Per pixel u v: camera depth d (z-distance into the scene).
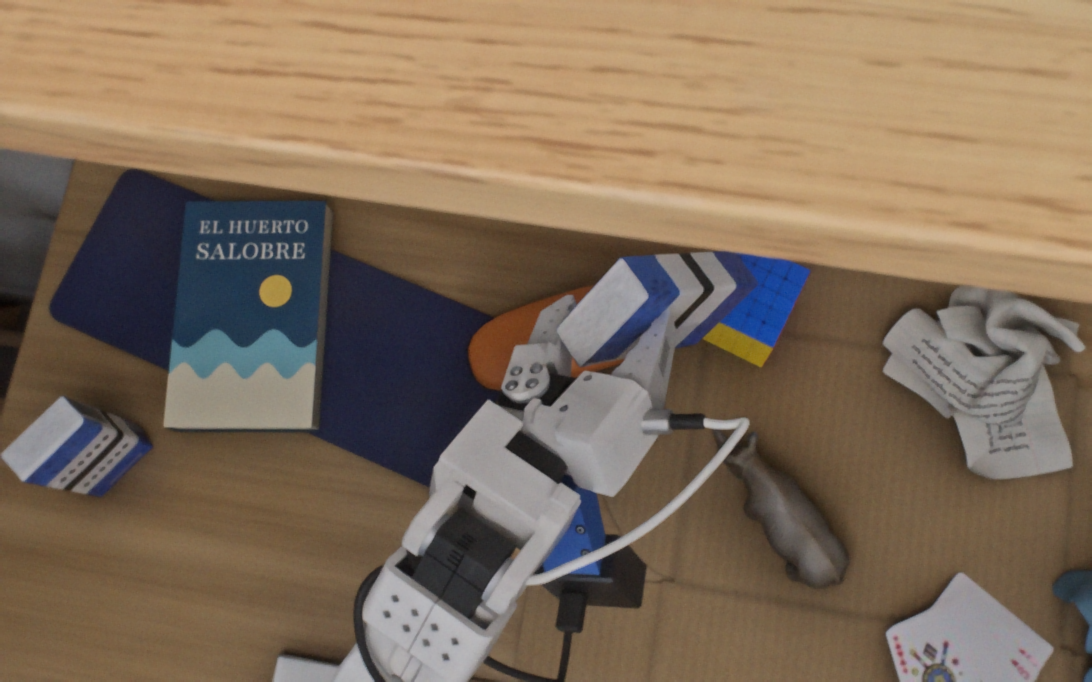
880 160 0.162
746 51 0.168
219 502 0.782
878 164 0.162
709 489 0.763
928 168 0.162
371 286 0.811
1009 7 0.167
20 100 0.172
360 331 0.803
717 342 0.781
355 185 0.178
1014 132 0.162
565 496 0.442
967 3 0.168
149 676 0.755
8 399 0.809
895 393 0.772
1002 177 0.161
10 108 0.173
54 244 0.836
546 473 0.456
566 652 0.497
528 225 0.820
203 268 0.797
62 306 0.820
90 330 0.814
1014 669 0.715
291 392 0.771
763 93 0.166
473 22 0.171
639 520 0.760
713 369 0.783
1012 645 0.720
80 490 0.753
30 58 0.174
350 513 0.775
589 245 0.813
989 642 0.719
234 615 0.762
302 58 0.172
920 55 0.166
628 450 0.462
